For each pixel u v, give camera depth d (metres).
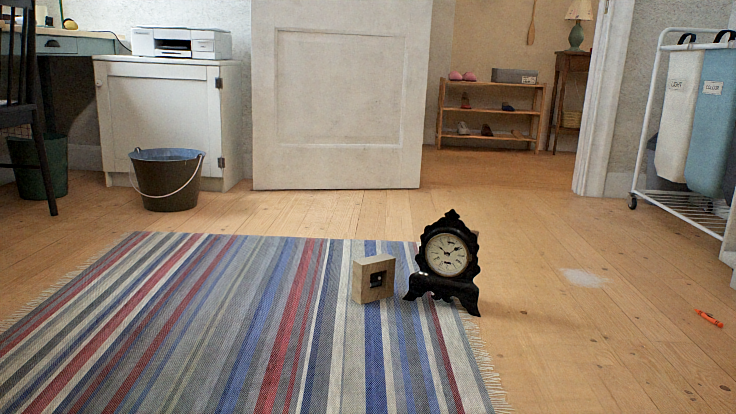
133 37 2.527
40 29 2.159
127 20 2.841
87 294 1.525
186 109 2.572
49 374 1.148
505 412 1.094
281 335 1.350
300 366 1.220
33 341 1.272
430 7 2.695
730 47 1.999
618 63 2.770
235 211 2.393
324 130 2.755
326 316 1.459
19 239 1.934
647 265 1.961
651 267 1.942
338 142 2.795
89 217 2.217
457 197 2.820
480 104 4.481
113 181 2.728
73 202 2.418
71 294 1.520
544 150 4.524
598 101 2.836
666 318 1.546
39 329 1.326
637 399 1.160
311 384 1.155
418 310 1.518
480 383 1.187
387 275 1.570
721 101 2.101
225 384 1.141
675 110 2.440
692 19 2.721
